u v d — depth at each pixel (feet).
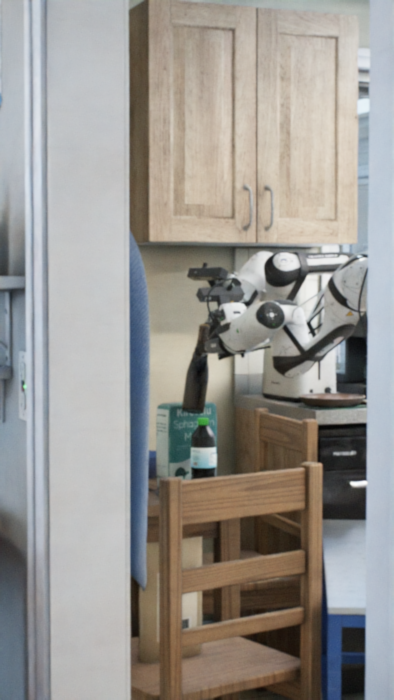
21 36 6.903
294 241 13.507
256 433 13.221
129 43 13.386
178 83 12.975
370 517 3.319
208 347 10.521
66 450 6.530
